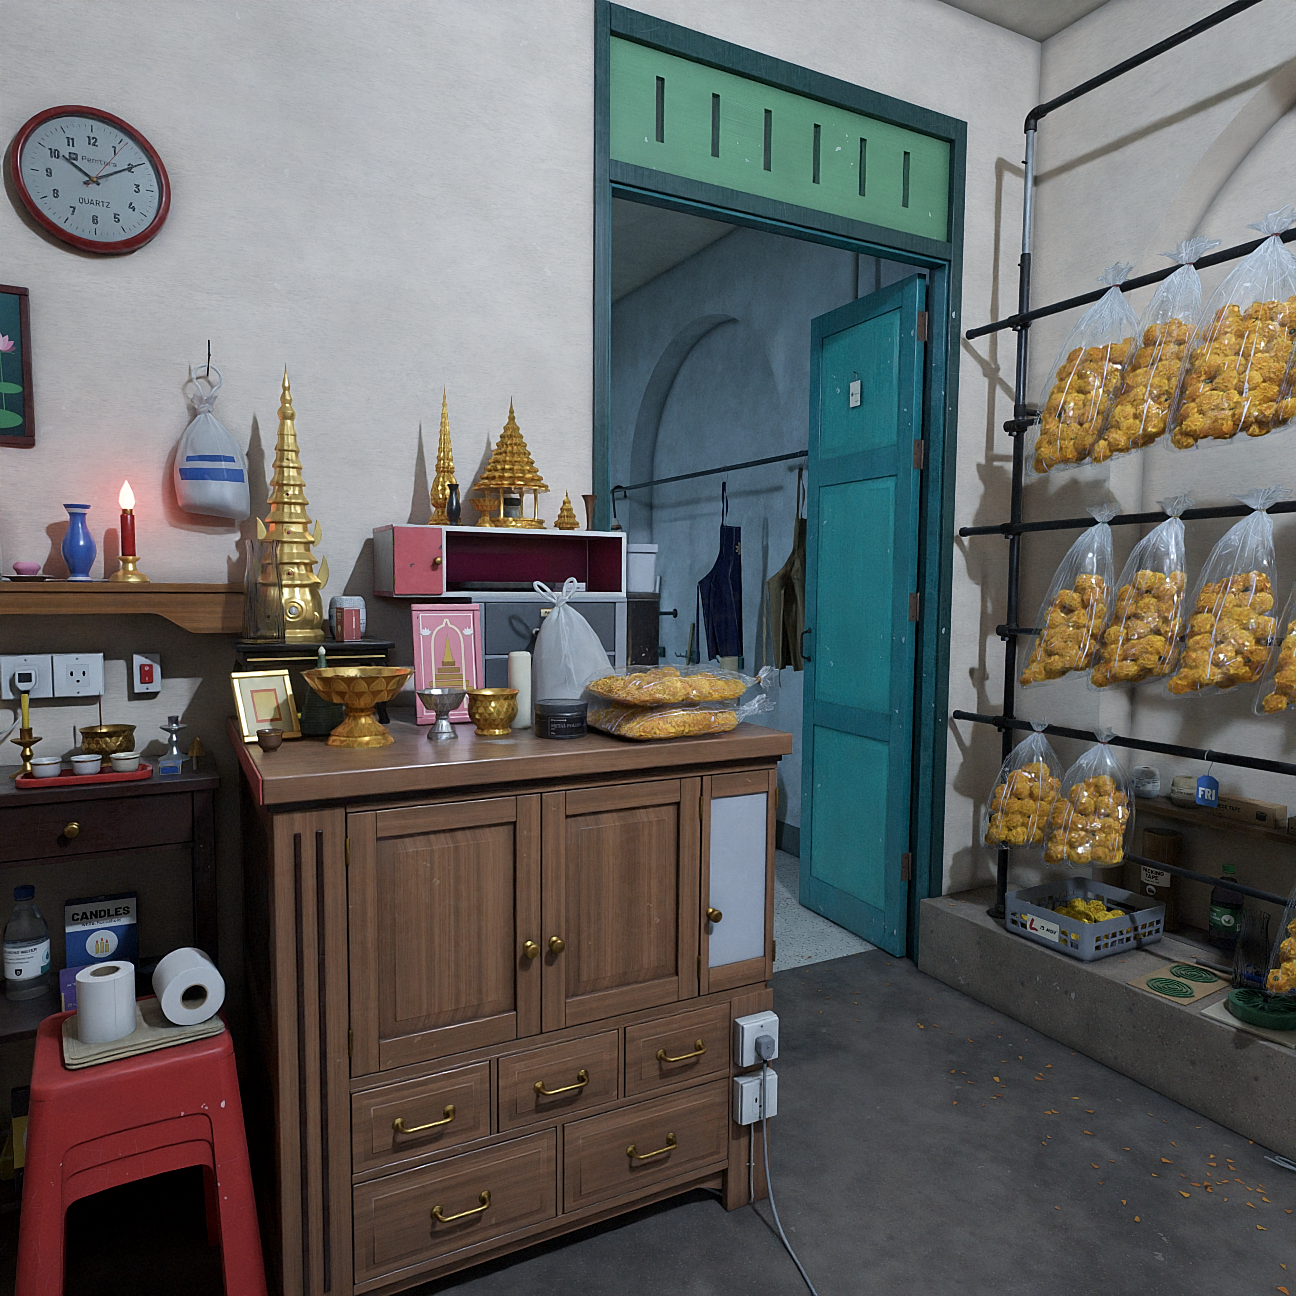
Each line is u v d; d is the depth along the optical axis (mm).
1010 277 3027
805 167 2633
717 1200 1898
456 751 1597
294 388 2028
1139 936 2613
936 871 3041
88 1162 1358
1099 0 2796
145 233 1845
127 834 1676
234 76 1932
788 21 2559
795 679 4279
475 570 2209
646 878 1720
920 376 2995
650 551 2230
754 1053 1822
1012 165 2996
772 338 4365
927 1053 2503
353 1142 1493
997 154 2962
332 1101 1474
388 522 2143
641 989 1730
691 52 2413
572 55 2273
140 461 1900
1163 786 2884
